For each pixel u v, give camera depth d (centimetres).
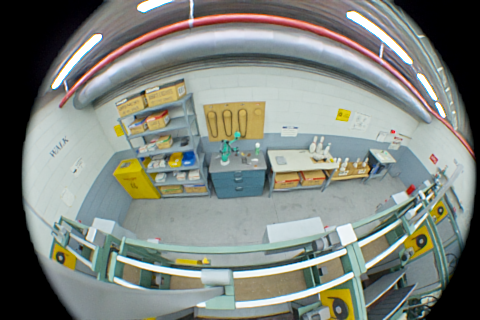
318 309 64.7
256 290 107.6
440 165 120.7
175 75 141.6
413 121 191.2
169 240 210.3
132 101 121.2
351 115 206.5
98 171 160.3
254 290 107.7
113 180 205.3
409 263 67.3
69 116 69.1
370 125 220.7
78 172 107.6
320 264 123.1
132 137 155.3
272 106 196.7
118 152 212.4
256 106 193.8
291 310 128.8
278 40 93.1
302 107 198.9
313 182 269.4
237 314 138.4
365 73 108.8
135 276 98.8
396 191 278.1
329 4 36.6
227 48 101.2
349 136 244.3
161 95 127.7
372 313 56.5
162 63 100.6
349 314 38.9
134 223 223.6
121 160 229.0
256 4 63.3
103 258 50.4
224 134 225.2
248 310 145.4
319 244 61.0
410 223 55.9
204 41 88.2
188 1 42.1
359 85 158.3
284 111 203.9
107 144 183.5
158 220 236.8
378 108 186.6
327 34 64.1
